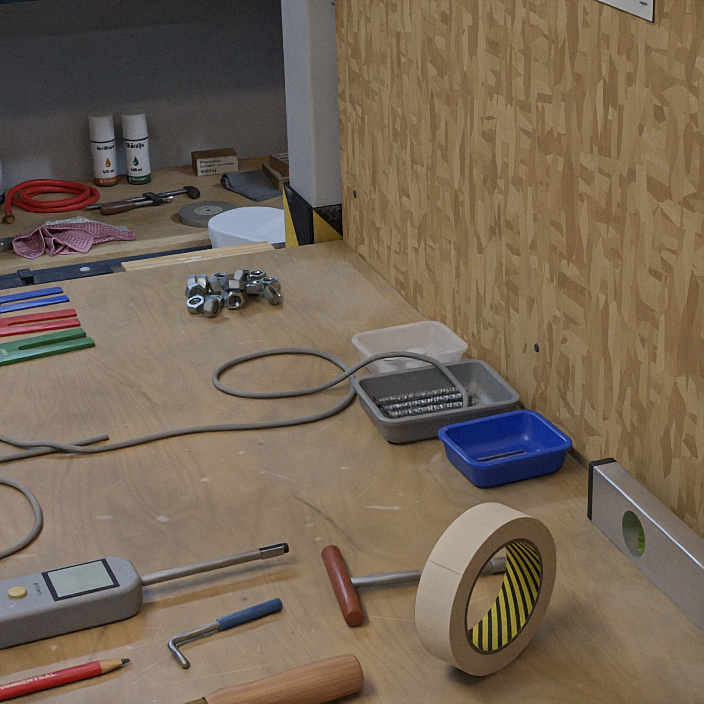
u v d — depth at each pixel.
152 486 1.365
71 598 1.159
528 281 1.425
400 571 1.229
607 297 1.284
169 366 1.590
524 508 1.312
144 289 1.782
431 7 1.537
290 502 1.332
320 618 1.173
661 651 1.123
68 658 1.136
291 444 1.428
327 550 1.233
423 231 1.653
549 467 1.354
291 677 1.063
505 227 1.454
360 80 1.763
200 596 1.205
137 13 4.368
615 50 1.207
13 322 1.699
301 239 1.947
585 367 1.343
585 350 1.338
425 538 1.273
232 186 4.316
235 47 4.494
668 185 1.164
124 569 1.193
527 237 1.412
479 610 1.177
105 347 1.638
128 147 4.340
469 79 1.478
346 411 1.486
